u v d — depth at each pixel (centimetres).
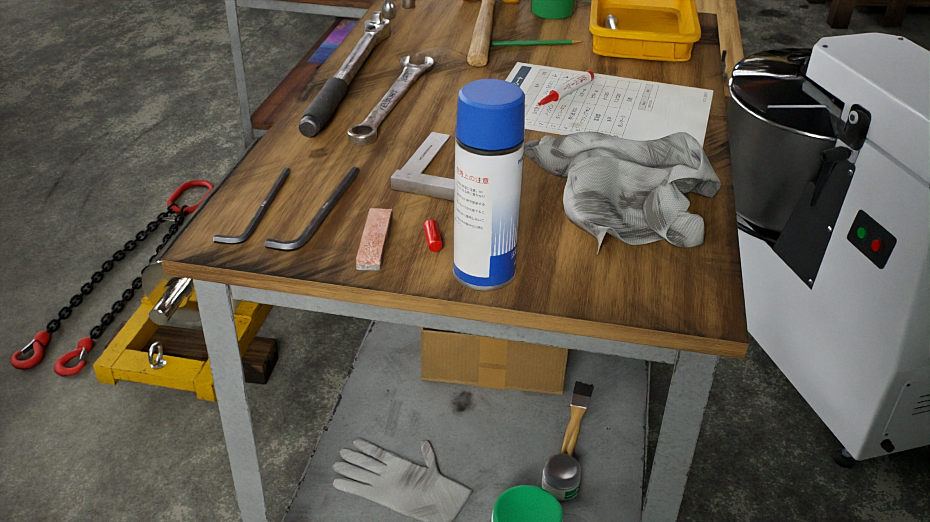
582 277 93.7
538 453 152.2
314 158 113.4
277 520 167.1
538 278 93.4
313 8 239.0
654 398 195.8
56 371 197.0
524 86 132.3
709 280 93.7
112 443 181.8
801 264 184.0
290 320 215.1
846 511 171.5
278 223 100.9
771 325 197.8
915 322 158.1
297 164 112.0
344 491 144.6
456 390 164.3
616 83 133.9
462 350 160.5
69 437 182.9
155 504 169.5
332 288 92.2
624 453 152.6
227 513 168.2
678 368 91.7
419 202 105.2
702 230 98.3
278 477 175.5
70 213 251.7
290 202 104.6
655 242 99.3
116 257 231.0
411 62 139.0
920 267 154.4
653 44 139.0
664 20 153.4
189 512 168.2
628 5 158.0
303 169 111.0
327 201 103.1
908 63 169.4
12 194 259.4
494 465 149.8
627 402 162.7
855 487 176.4
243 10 386.2
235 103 311.4
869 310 166.4
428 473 147.3
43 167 272.5
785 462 181.4
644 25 151.3
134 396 193.0
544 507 131.8
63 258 234.0
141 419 187.5
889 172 160.2
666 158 101.6
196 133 292.6
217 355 104.8
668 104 128.3
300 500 143.0
